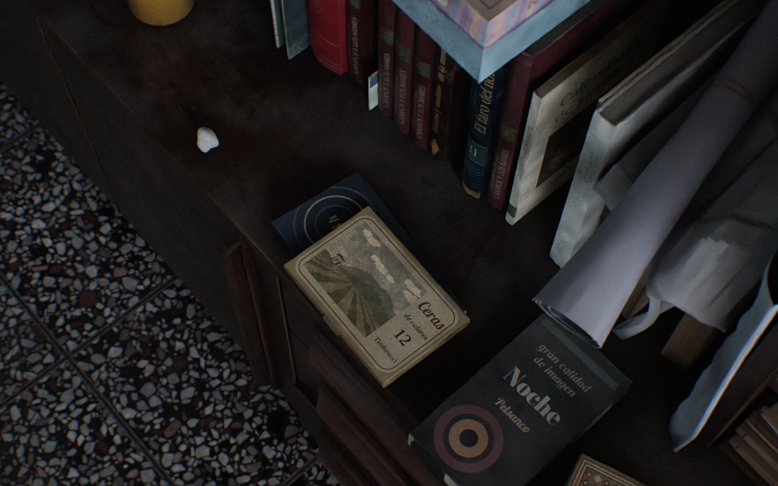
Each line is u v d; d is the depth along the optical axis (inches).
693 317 37.63
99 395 74.37
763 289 31.95
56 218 79.85
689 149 36.99
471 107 46.77
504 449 42.42
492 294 46.50
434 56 43.52
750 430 42.30
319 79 50.92
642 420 44.26
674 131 39.10
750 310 34.19
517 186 45.12
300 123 49.94
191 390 74.53
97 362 75.33
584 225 43.77
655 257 38.38
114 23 52.11
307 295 44.73
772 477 42.16
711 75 40.79
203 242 57.96
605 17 40.52
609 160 39.56
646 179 37.14
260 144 49.47
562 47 39.69
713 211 37.20
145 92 50.56
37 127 82.97
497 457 42.28
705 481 43.27
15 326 76.40
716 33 39.03
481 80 38.06
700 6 44.80
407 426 47.94
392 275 44.85
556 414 43.00
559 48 39.56
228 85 50.75
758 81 37.29
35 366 75.20
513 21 36.19
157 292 77.49
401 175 48.85
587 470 41.08
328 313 44.15
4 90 84.28
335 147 49.43
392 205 48.23
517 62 39.23
